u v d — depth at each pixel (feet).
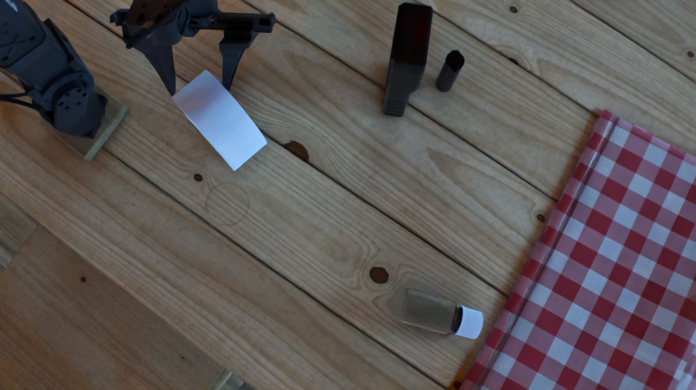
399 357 2.128
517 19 2.347
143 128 2.280
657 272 2.076
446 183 2.220
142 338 3.069
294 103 2.288
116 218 2.214
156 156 2.258
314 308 2.141
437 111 2.275
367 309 2.138
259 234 2.195
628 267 2.099
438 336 2.116
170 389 3.017
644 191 2.162
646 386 1.955
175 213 2.214
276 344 2.118
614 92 2.283
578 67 2.305
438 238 2.182
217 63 2.325
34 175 2.251
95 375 3.033
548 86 2.290
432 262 2.167
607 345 2.045
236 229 2.200
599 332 2.060
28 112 2.302
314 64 2.318
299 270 2.168
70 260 3.153
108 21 2.371
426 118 2.270
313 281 2.160
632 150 2.202
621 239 2.127
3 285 3.130
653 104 2.272
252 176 2.237
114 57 2.340
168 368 3.038
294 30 2.349
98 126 2.212
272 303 2.146
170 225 2.206
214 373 3.031
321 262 2.173
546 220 2.188
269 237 2.193
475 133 2.256
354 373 2.095
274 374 2.098
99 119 2.211
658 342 1.999
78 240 2.199
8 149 2.273
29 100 2.312
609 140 2.218
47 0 2.398
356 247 2.181
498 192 2.211
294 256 2.178
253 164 2.246
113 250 2.190
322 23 2.352
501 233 2.182
